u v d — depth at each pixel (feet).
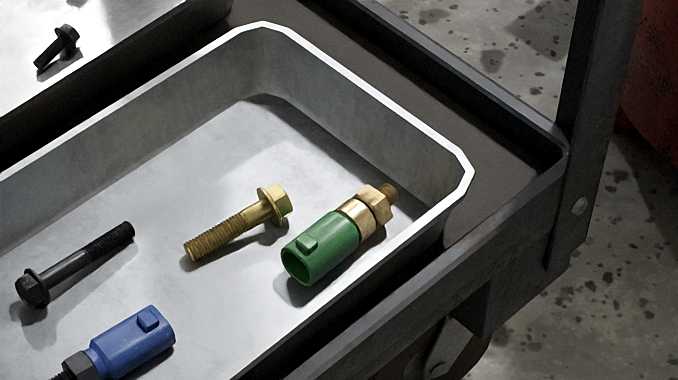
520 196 2.175
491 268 2.186
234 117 2.376
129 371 1.979
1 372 1.998
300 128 2.357
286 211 2.164
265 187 2.259
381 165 2.286
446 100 2.425
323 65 2.288
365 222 2.126
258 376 1.961
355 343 1.975
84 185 2.227
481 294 2.296
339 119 2.323
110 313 2.075
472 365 2.749
